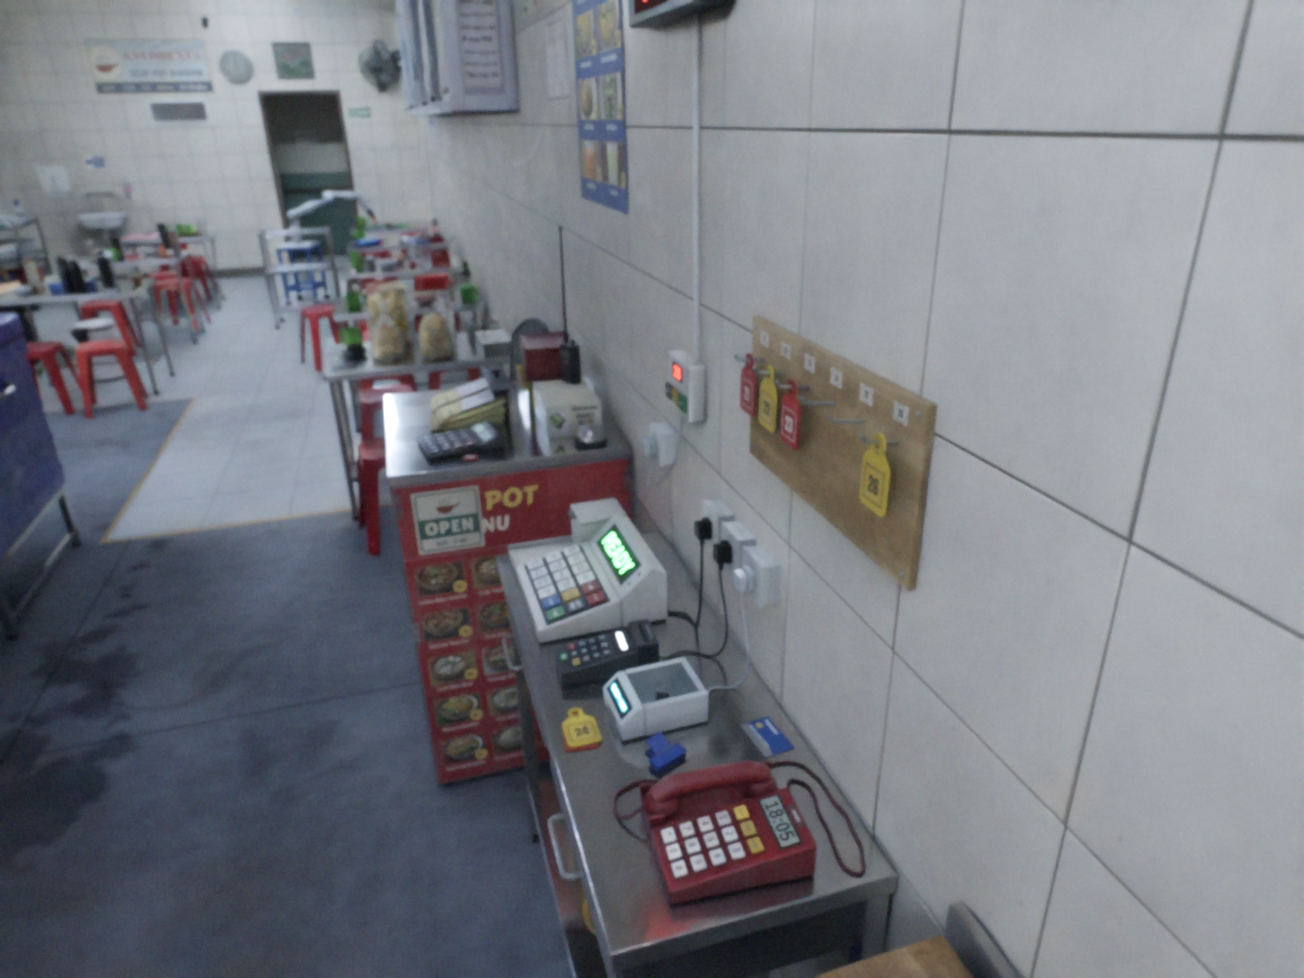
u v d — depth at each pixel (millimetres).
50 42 9609
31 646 3225
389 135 10938
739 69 1288
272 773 2567
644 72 1728
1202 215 592
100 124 10024
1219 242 581
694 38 1399
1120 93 641
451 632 2280
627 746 1373
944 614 958
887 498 971
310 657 3120
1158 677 680
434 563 2191
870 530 1068
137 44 9841
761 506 1437
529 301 3647
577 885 1945
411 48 5418
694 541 1828
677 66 1541
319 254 9204
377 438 3942
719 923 1070
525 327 3297
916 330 937
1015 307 781
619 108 1927
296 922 2086
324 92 10554
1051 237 727
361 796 2471
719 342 1525
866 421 1042
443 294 5475
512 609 1765
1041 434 771
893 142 931
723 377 1528
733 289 1427
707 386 1617
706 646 1627
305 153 11949
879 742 1147
